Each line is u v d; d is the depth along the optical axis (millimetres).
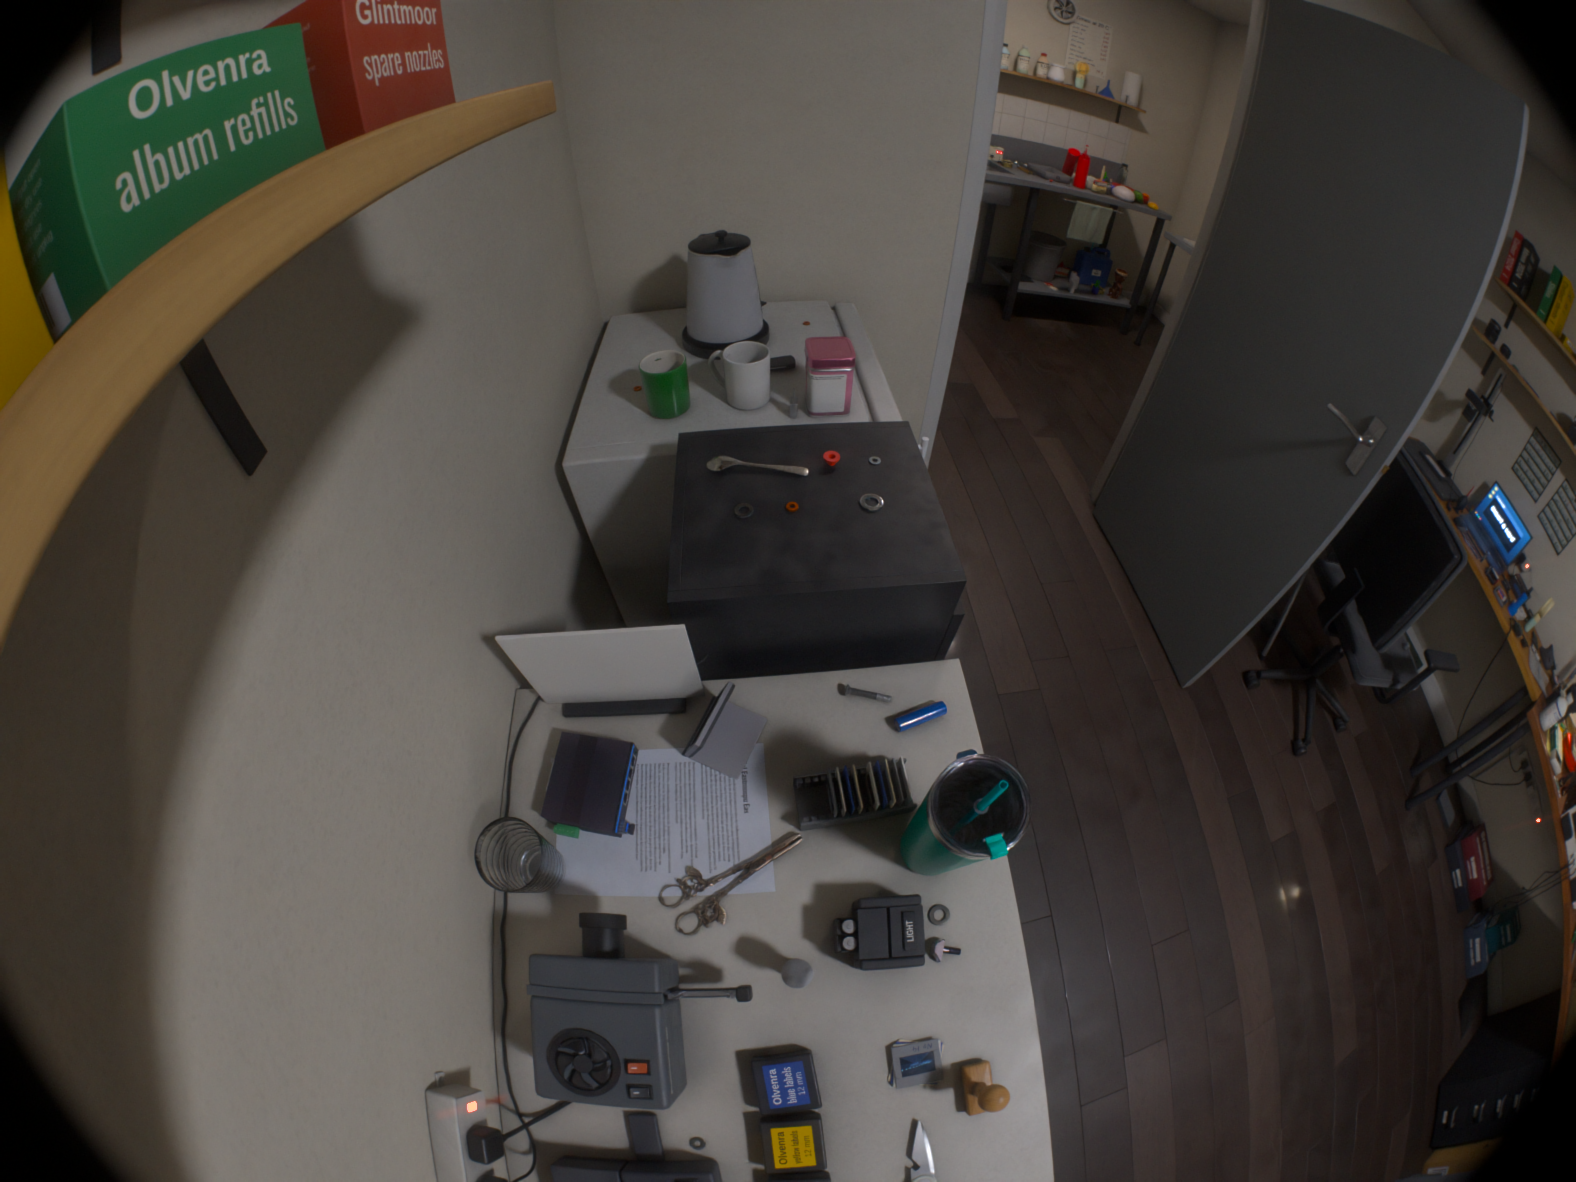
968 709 676
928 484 717
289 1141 109
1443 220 336
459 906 447
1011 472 2104
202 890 155
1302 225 734
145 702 148
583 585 1038
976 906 529
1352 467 796
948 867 461
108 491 125
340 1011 230
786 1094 391
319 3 60
